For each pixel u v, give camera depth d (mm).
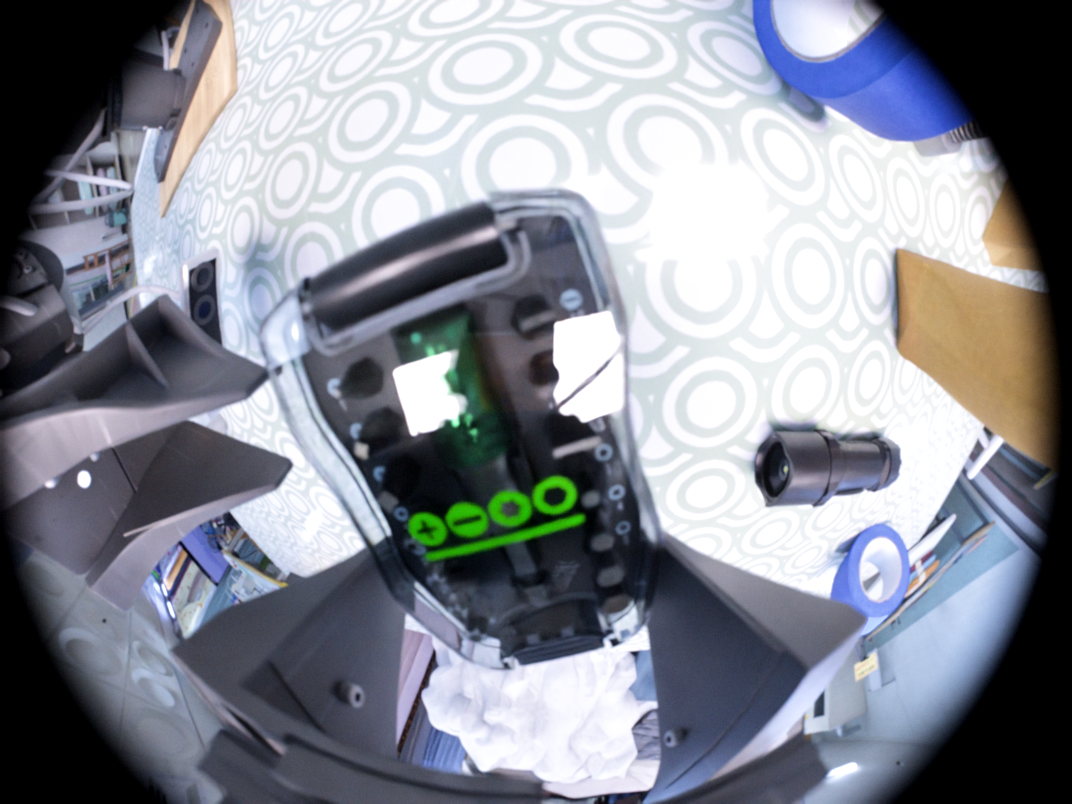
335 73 75
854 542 188
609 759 488
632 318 140
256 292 166
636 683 641
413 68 81
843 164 56
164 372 50
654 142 95
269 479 79
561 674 655
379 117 100
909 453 122
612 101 87
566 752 541
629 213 115
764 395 144
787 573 223
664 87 75
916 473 125
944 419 84
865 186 54
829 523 181
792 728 402
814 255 98
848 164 53
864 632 102
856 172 53
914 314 58
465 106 97
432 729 2033
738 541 205
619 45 63
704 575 57
